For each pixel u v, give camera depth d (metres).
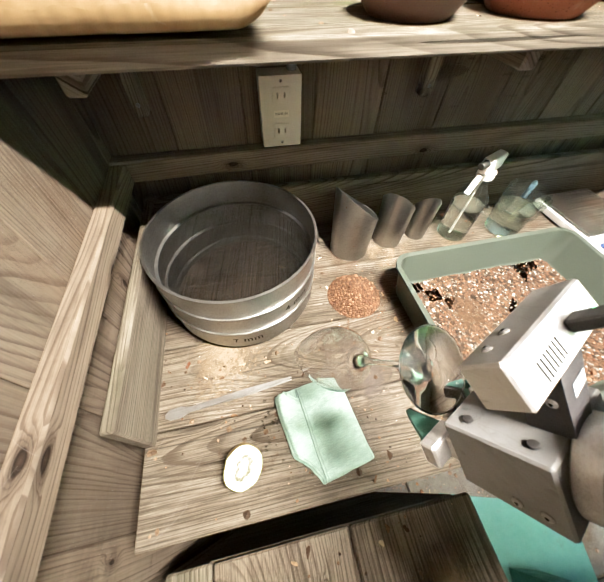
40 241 0.333
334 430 0.432
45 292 0.328
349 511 0.631
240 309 0.417
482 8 0.352
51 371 0.295
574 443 0.143
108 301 0.458
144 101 0.471
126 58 0.250
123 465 0.429
